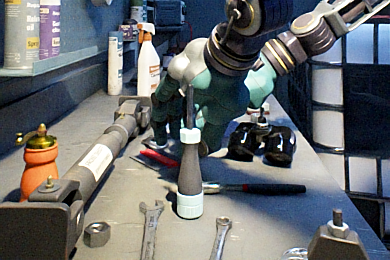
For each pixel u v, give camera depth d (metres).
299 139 1.031
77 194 0.591
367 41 2.132
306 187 0.753
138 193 0.718
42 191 0.527
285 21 0.599
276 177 0.793
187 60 0.713
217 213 0.651
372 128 2.082
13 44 0.817
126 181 0.767
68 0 1.277
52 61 0.847
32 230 0.483
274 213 0.655
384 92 2.075
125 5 2.084
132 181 0.767
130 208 0.665
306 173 0.817
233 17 0.578
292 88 2.968
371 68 2.086
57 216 0.481
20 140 0.631
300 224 0.626
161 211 0.650
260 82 0.883
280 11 0.580
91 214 0.649
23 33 0.819
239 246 0.565
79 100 1.417
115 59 1.558
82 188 0.600
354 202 2.122
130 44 2.363
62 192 0.531
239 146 0.851
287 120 1.209
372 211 2.111
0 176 0.804
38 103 1.094
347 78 2.099
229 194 0.716
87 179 0.626
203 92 0.663
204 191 0.709
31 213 0.483
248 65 0.638
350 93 2.097
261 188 0.714
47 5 0.943
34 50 0.835
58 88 1.228
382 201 2.081
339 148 2.112
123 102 1.091
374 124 2.081
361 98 2.089
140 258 0.538
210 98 0.674
